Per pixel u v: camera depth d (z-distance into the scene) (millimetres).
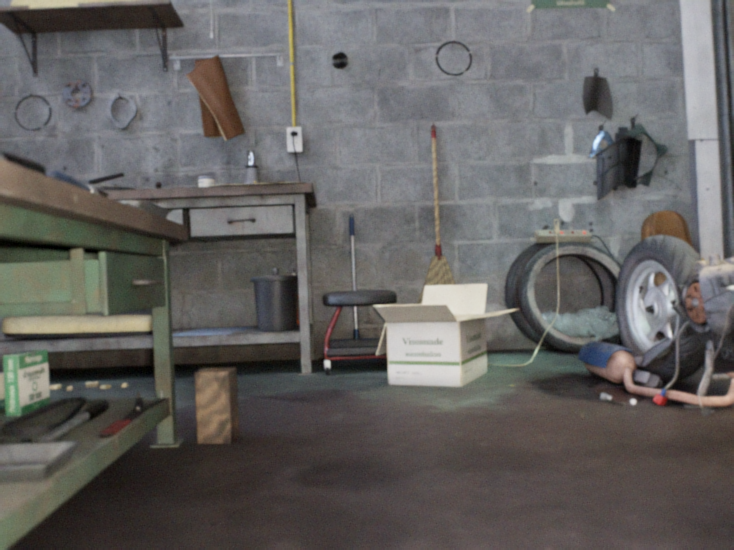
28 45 3345
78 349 2800
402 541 1001
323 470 1395
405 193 3414
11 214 868
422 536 1018
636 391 2063
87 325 2901
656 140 3462
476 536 1008
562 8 3442
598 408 1897
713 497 1123
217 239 3147
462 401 2093
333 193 3401
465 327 2433
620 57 3455
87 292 1218
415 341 2439
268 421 1907
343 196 3403
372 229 3407
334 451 1547
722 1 3489
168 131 3373
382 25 3411
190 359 3374
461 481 1283
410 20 3416
